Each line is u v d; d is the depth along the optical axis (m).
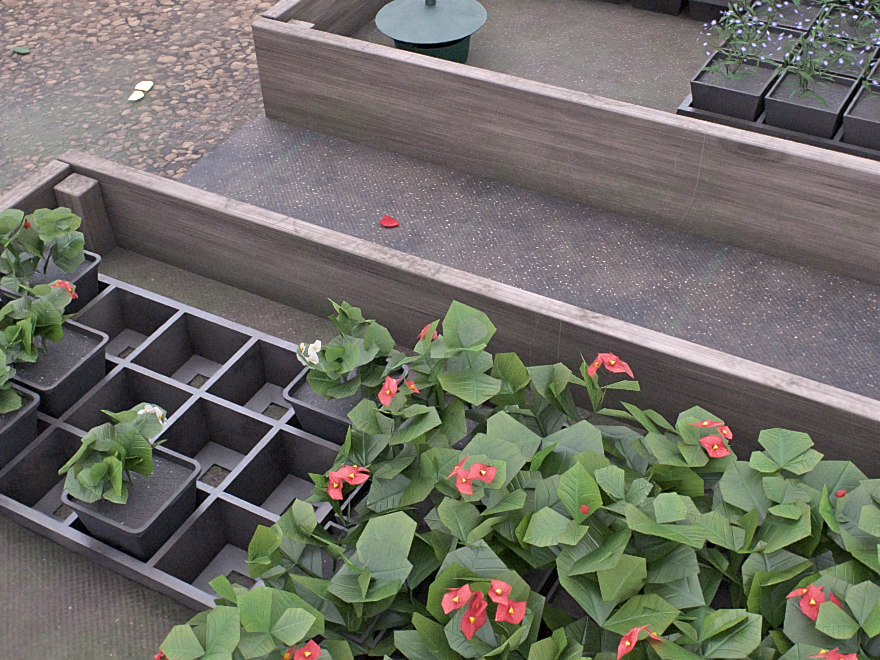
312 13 1.754
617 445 1.017
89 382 1.210
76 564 1.104
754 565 0.894
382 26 1.727
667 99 1.672
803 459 0.947
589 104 1.471
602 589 0.871
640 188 1.503
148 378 1.217
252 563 0.925
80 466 1.033
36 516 1.081
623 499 0.914
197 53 1.938
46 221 1.255
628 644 0.796
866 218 1.370
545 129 1.524
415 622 0.851
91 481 1.004
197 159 1.700
